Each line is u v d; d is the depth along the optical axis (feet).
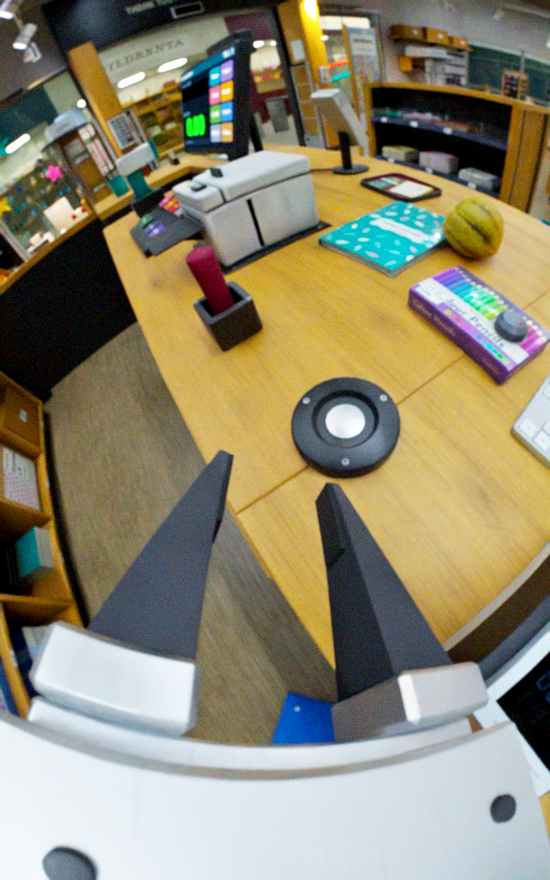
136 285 1.637
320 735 2.556
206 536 0.219
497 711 0.338
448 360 0.969
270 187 1.189
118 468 4.780
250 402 1.049
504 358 0.827
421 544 0.746
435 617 0.655
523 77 5.060
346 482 0.863
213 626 3.428
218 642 3.325
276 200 1.262
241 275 1.413
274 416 1.005
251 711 2.851
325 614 0.718
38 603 2.881
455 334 0.957
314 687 2.892
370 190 1.682
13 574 3.509
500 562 0.672
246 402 1.052
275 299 1.269
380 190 1.594
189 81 1.225
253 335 1.192
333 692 2.825
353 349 1.063
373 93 3.716
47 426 5.682
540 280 1.062
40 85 3.681
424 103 3.458
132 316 5.624
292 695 2.854
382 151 4.874
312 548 0.802
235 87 0.986
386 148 4.717
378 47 3.994
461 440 0.842
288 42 5.864
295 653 3.123
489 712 0.342
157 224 1.786
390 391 0.961
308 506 0.855
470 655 0.462
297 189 1.258
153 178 3.358
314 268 1.325
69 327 4.913
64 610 3.436
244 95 1.034
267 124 19.114
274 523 0.852
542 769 0.237
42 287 4.012
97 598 3.835
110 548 4.165
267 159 1.198
